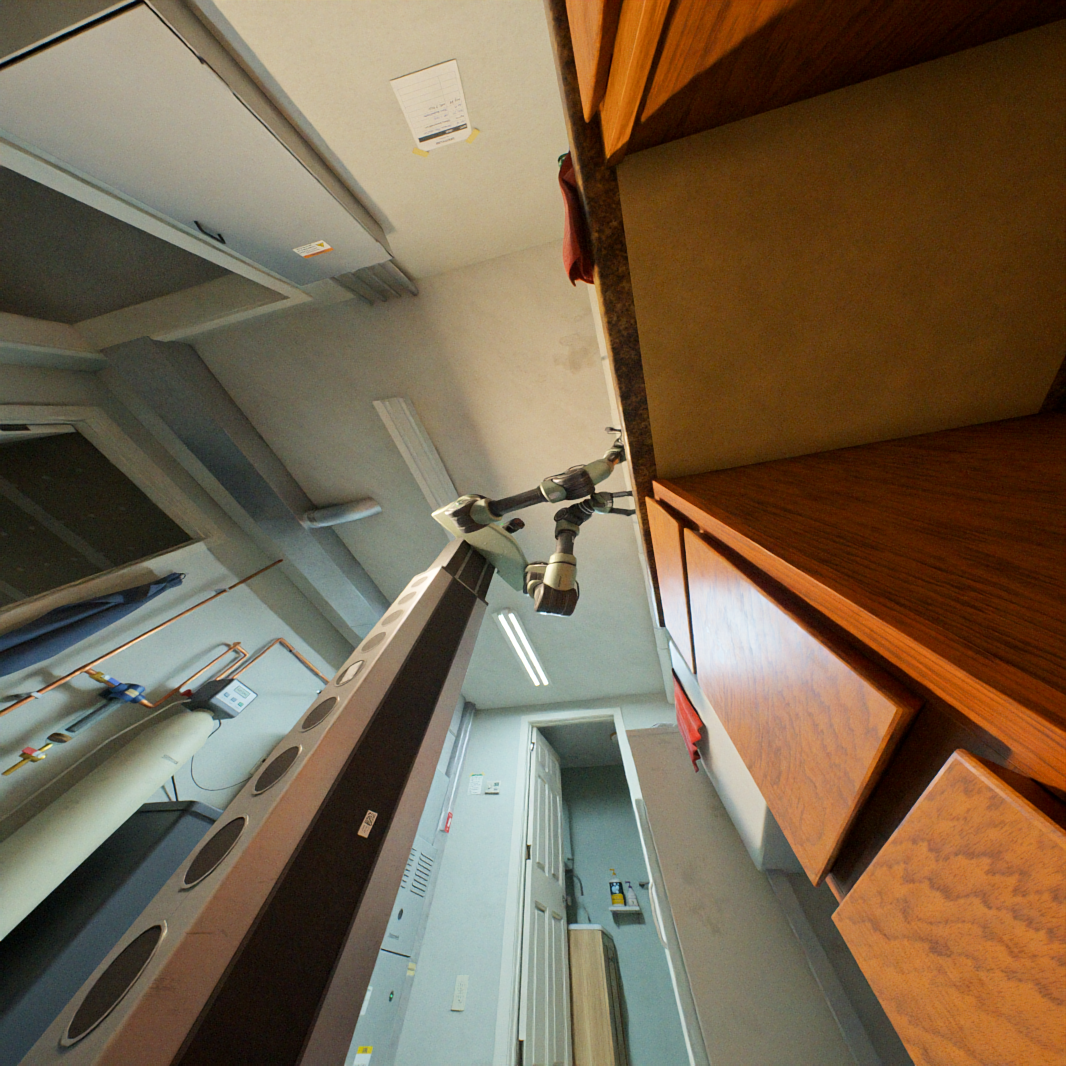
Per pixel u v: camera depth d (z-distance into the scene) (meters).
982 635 0.156
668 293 0.412
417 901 1.834
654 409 0.488
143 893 1.124
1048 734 0.114
